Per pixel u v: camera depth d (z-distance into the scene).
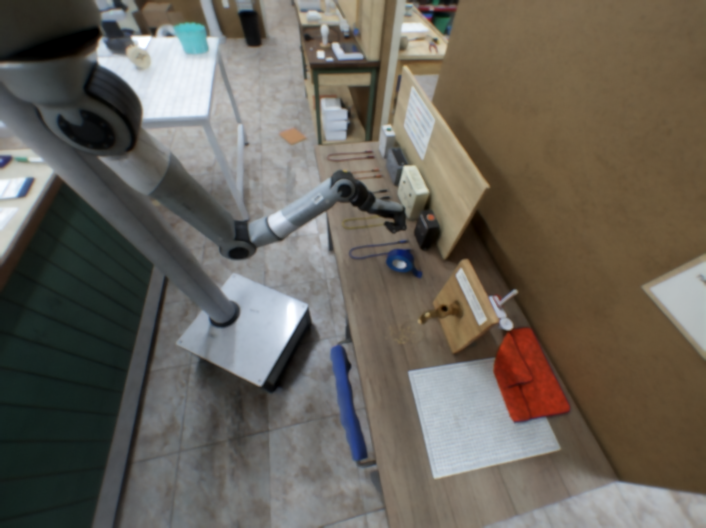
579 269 0.721
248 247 0.794
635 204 0.578
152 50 1.847
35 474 0.872
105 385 1.191
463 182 0.838
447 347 0.852
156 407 1.434
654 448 0.608
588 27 0.618
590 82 0.630
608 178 0.622
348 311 0.898
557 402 0.780
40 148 0.549
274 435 1.400
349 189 0.737
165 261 0.909
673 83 0.495
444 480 0.667
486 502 0.649
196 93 1.575
